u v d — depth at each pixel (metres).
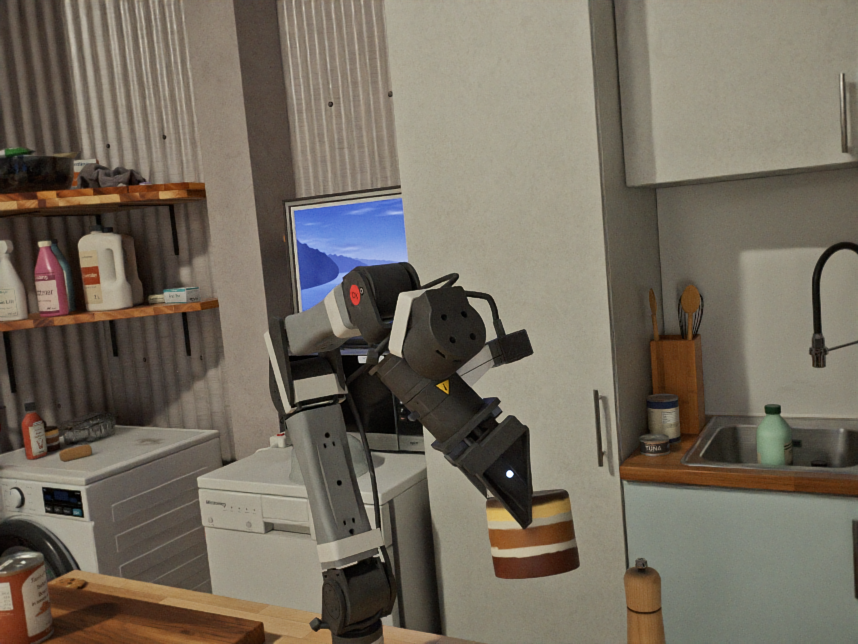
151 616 1.178
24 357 3.028
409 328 0.777
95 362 3.300
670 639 1.842
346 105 2.661
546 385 1.905
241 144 2.620
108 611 1.208
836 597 1.663
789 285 2.078
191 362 3.131
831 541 1.653
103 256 2.776
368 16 2.576
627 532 1.858
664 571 1.828
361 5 2.574
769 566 1.718
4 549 2.528
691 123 1.847
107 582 1.396
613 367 1.831
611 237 1.832
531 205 1.864
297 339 0.980
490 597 2.053
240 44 2.588
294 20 2.719
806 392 2.092
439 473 2.076
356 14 2.604
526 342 0.782
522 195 1.871
